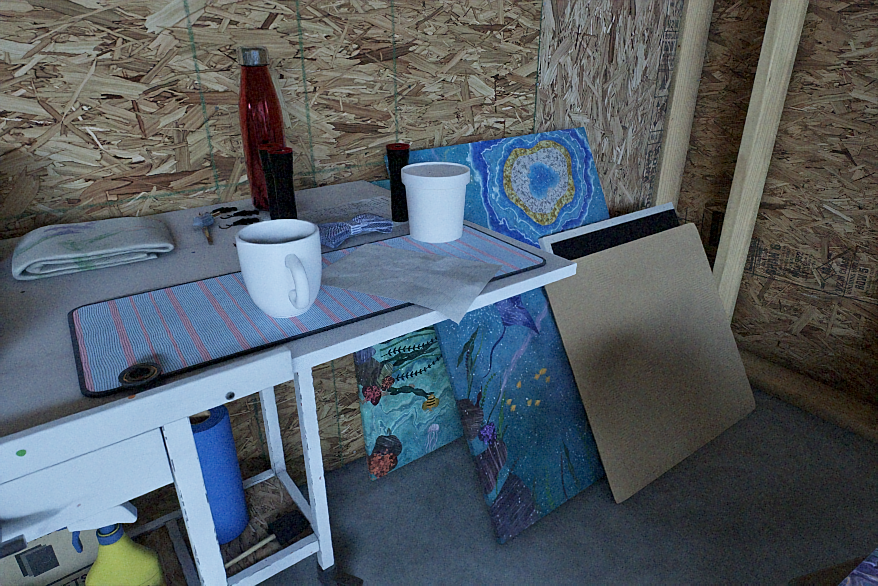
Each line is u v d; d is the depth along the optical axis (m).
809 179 1.678
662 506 1.379
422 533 1.306
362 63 1.152
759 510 1.367
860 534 1.301
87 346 0.550
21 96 0.845
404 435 1.482
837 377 1.755
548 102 1.504
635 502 1.391
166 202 1.017
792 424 1.665
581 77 1.547
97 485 0.512
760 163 1.716
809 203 1.694
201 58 0.973
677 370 1.583
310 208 0.988
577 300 1.440
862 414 1.647
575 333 1.416
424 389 1.484
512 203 1.417
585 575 1.205
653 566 1.225
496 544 1.278
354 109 1.176
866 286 1.629
